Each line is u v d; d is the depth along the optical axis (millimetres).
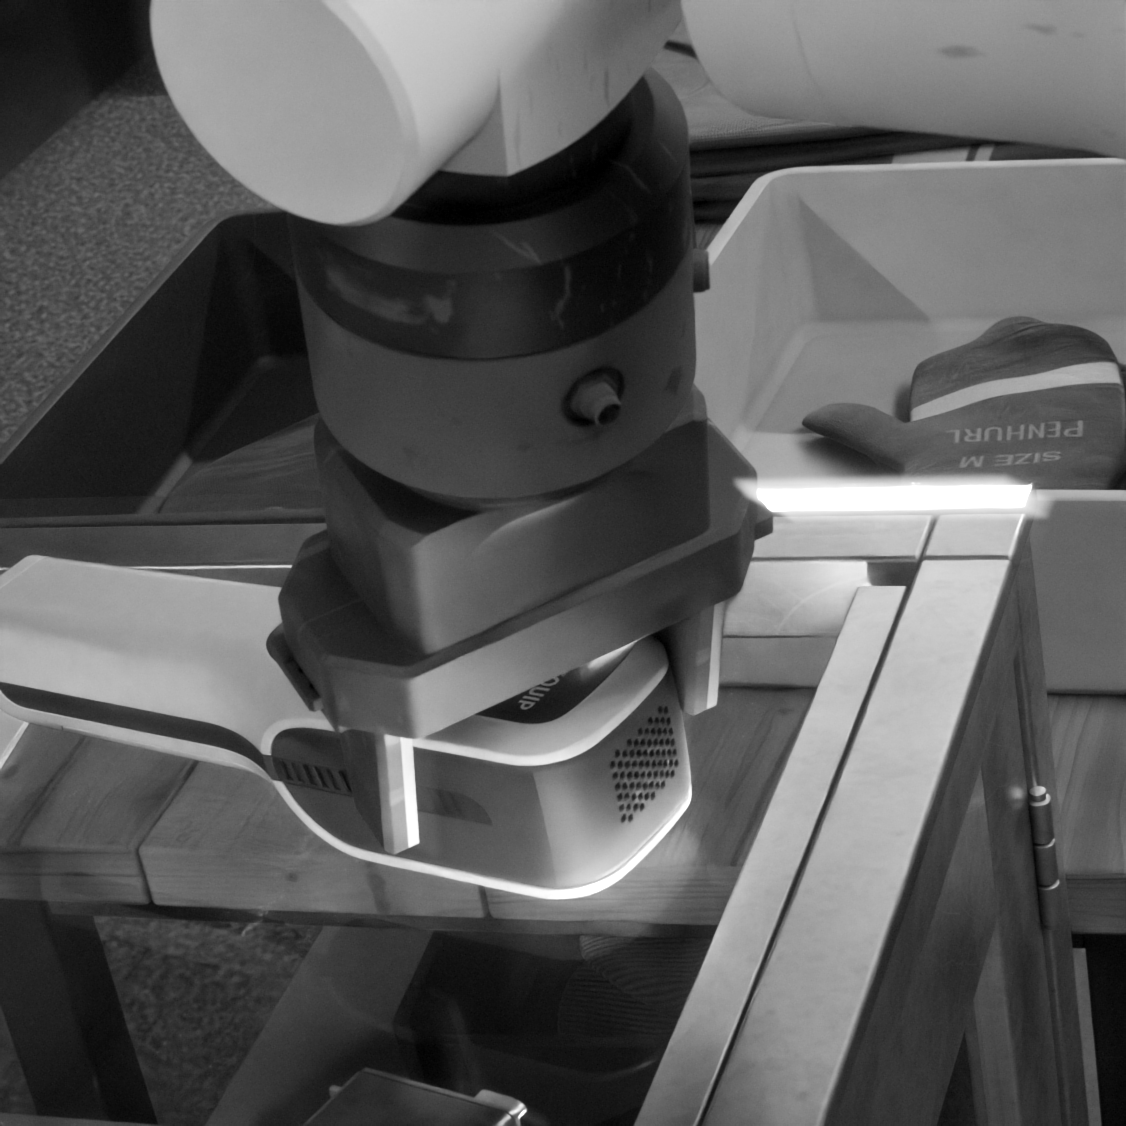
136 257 4099
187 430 1546
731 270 1451
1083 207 1469
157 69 4875
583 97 602
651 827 778
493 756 752
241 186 4282
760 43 527
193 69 577
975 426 1371
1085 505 1153
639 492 701
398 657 701
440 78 555
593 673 769
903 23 505
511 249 610
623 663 771
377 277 618
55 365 3800
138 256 4101
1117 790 1140
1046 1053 995
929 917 807
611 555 711
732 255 1453
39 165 4538
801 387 1490
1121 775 1148
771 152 1719
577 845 759
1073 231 1477
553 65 587
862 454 1413
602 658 775
